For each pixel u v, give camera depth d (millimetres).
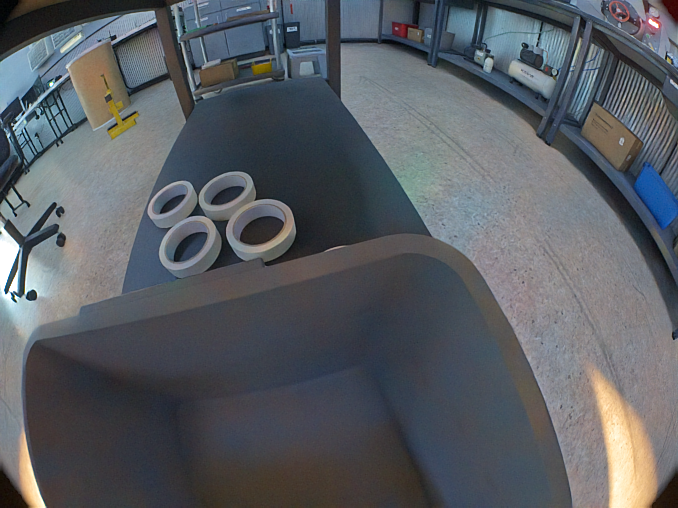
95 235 661
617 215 732
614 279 525
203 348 118
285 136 541
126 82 2033
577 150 1098
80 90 1125
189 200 386
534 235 643
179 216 377
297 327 127
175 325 93
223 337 114
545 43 1038
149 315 84
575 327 454
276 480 173
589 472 193
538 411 59
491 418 80
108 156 1059
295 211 393
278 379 209
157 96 1742
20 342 335
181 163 501
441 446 126
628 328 408
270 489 166
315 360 188
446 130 1010
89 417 89
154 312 85
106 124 1560
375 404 227
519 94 1131
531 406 61
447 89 1426
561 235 644
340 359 208
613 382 327
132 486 83
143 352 105
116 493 62
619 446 191
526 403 62
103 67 1170
